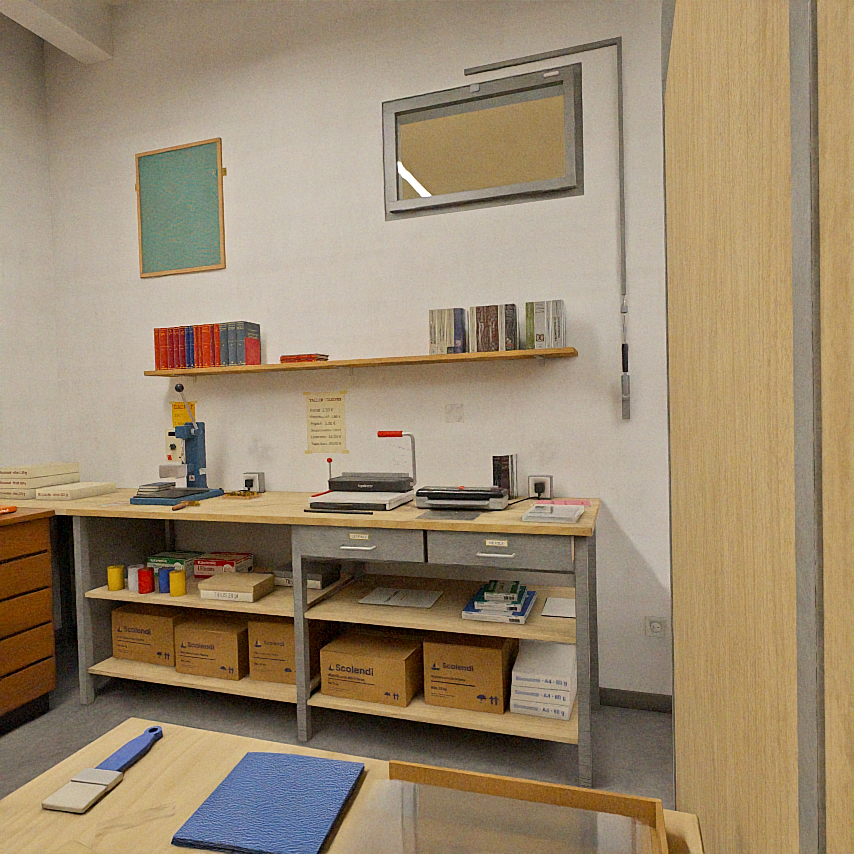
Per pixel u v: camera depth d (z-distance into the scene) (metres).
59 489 2.960
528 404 2.673
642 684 2.558
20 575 2.525
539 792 0.625
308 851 0.569
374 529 2.229
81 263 3.453
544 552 2.034
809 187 0.315
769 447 0.433
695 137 0.845
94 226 3.415
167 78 3.226
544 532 2.018
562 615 2.242
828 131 0.296
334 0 2.906
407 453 2.861
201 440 2.968
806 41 0.314
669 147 1.331
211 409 3.204
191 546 3.273
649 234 2.494
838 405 0.289
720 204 0.635
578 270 2.588
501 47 2.661
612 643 2.592
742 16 0.501
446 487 2.448
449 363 2.782
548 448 2.652
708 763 0.828
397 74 2.817
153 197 3.264
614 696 2.579
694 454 0.934
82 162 3.428
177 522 3.297
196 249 3.187
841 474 0.287
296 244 3.013
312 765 0.704
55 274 3.518
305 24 2.959
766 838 0.467
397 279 2.849
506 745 2.309
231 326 2.910
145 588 2.677
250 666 2.566
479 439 2.748
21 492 3.026
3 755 2.333
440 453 2.809
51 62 3.477
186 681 2.569
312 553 2.315
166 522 3.232
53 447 3.502
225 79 3.113
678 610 1.318
